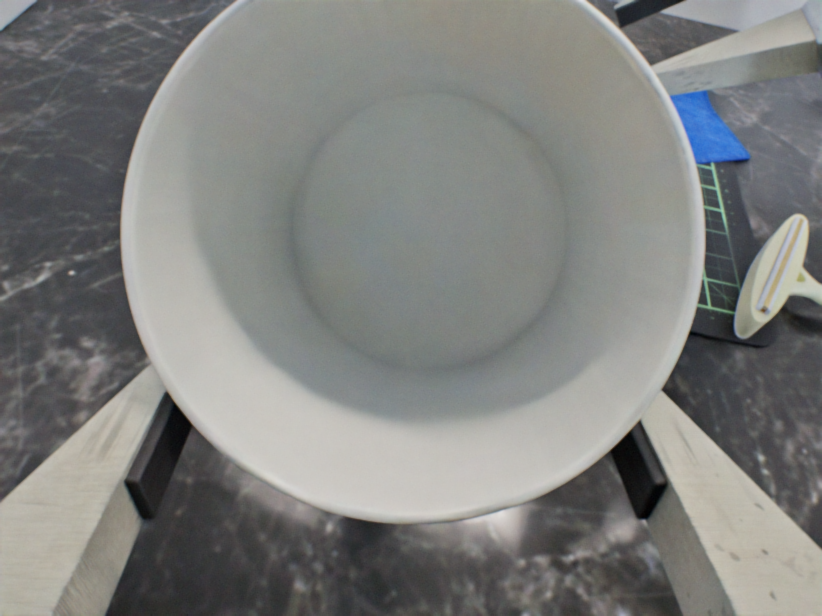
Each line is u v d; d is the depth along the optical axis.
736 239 0.399
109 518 0.068
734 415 0.317
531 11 0.070
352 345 0.142
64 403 0.270
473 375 0.131
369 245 0.150
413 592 0.244
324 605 0.236
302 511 0.257
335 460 0.089
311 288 0.143
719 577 0.063
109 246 0.327
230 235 0.102
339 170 0.143
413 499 0.082
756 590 0.062
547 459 0.080
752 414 0.319
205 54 0.069
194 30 0.462
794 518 0.286
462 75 0.111
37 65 0.411
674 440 0.081
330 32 0.083
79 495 0.068
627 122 0.076
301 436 0.091
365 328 0.150
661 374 0.071
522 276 0.147
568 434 0.082
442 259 0.149
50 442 0.259
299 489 0.079
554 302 0.131
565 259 0.133
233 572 0.239
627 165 0.084
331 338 0.136
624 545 0.267
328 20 0.079
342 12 0.078
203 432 0.077
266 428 0.087
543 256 0.143
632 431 0.084
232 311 0.100
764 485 0.294
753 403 0.323
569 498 0.277
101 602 0.066
